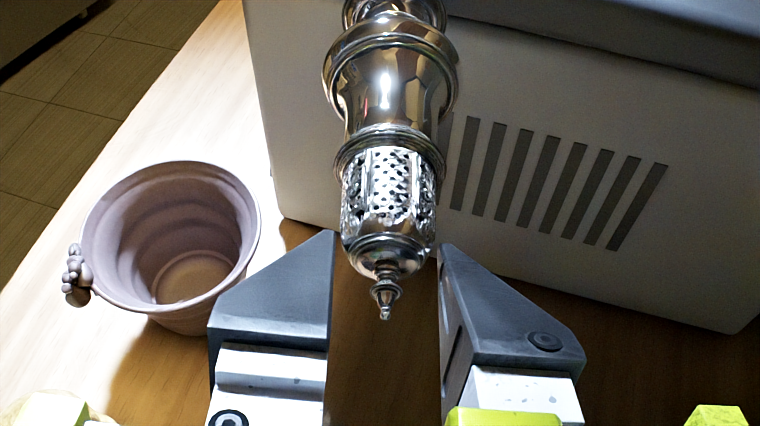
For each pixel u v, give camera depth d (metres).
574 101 0.283
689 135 0.277
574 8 0.245
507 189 0.346
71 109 1.568
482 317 0.143
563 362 0.132
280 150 0.380
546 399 0.126
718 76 0.249
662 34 0.242
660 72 0.259
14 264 1.277
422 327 0.403
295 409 0.120
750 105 0.254
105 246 0.347
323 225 0.434
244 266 0.327
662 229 0.334
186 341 0.390
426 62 0.210
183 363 0.381
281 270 0.152
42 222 1.347
